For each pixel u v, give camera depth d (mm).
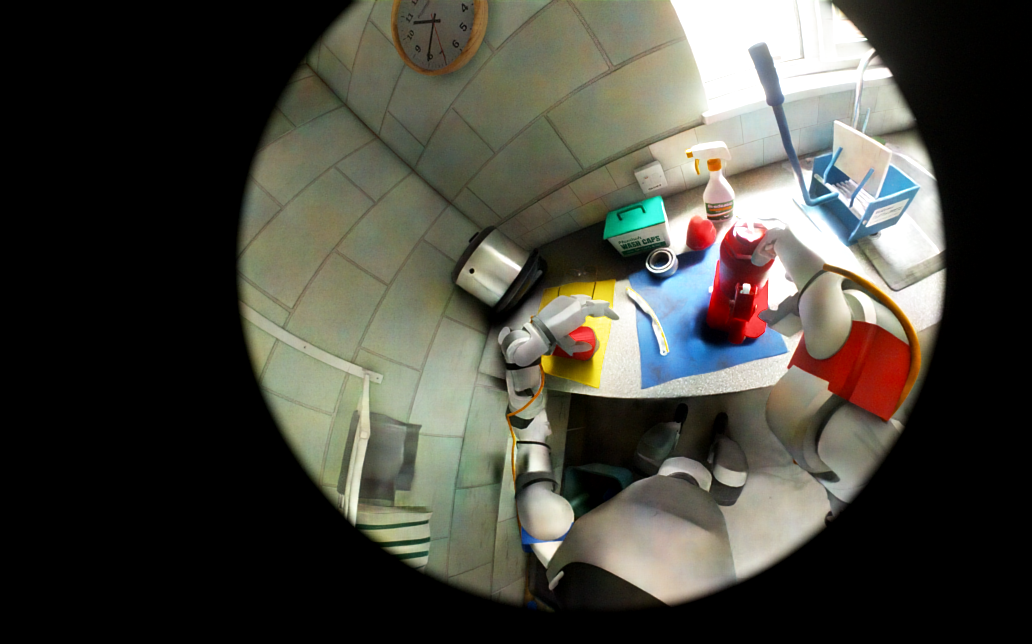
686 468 279
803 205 316
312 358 185
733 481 225
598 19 242
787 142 185
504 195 689
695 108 387
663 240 483
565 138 505
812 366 59
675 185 590
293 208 183
